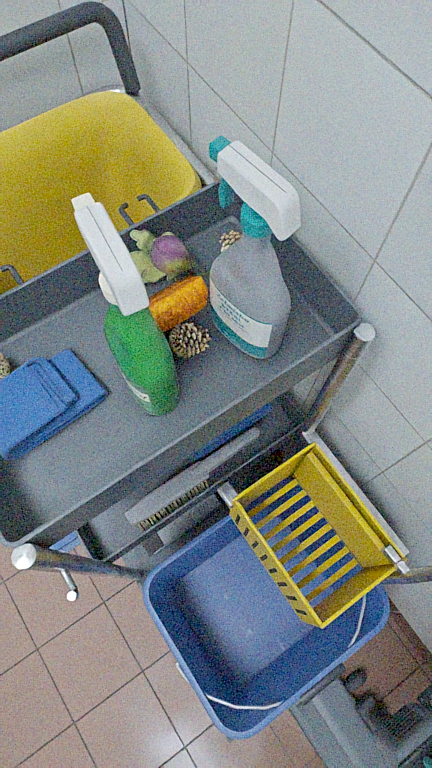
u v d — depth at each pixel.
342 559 1.076
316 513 1.068
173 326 0.619
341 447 1.015
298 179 0.640
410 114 0.443
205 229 0.722
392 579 0.815
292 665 1.068
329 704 1.243
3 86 0.776
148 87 0.871
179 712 1.285
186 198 0.647
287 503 1.003
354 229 0.598
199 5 0.619
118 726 1.273
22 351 0.653
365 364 0.750
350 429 0.927
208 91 0.710
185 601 1.223
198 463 0.925
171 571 1.091
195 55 0.688
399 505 0.925
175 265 0.628
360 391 0.811
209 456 0.924
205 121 0.764
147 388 0.532
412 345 0.624
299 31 0.501
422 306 0.568
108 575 0.854
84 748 1.255
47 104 0.841
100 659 1.327
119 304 0.402
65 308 0.675
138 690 1.302
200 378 0.641
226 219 0.731
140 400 0.582
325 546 0.974
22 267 0.951
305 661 1.039
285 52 0.535
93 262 0.637
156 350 0.503
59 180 0.836
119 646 1.338
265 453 0.951
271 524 1.291
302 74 0.531
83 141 0.801
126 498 0.961
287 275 0.691
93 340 0.659
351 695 1.267
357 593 0.786
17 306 0.619
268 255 0.502
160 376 0.523
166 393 0.564
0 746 1.255
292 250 0.641
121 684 1.306
